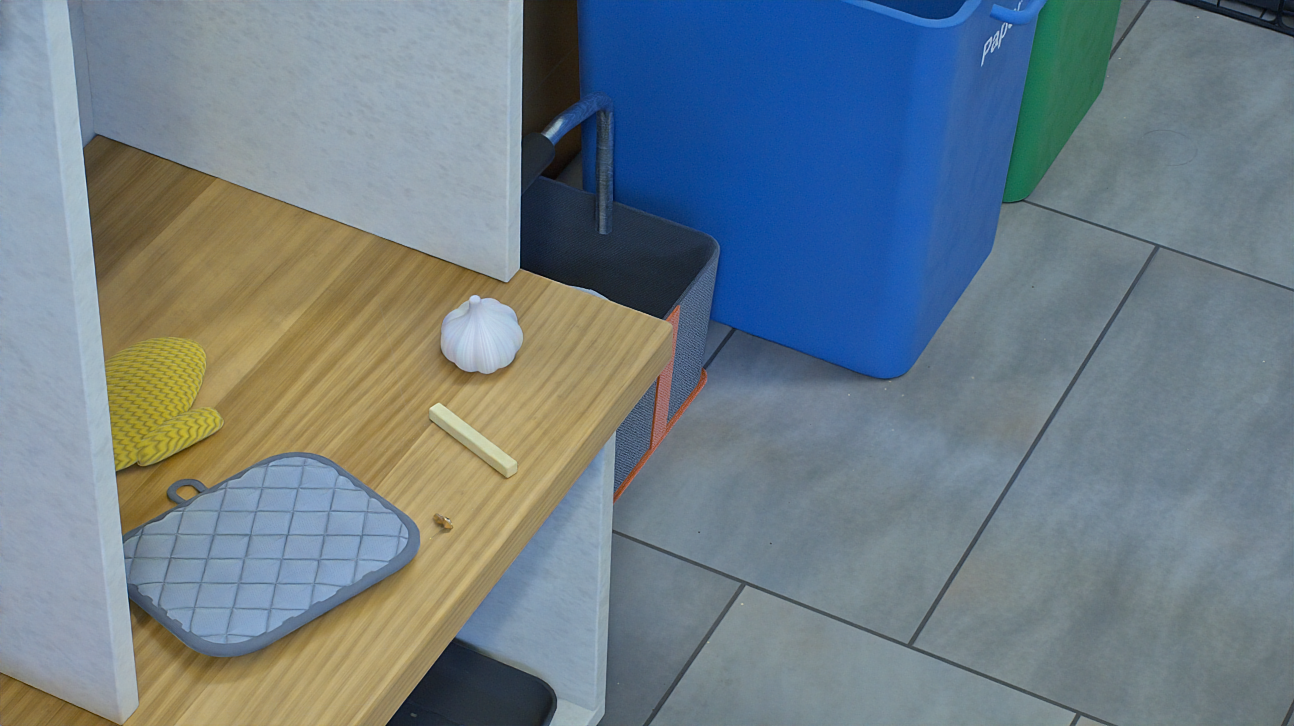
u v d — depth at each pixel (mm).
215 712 1845
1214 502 2685
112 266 2157
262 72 2150
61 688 1840
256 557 1918
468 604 1945
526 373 2085
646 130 2738
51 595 1789
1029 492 2687
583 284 2801
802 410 2759
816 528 2645
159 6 2161
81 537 1742
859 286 2729
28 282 1632
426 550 1954
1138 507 2677
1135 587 2603
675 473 2691
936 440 2734
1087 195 3009
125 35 2194
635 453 2675
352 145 2149
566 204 2760
